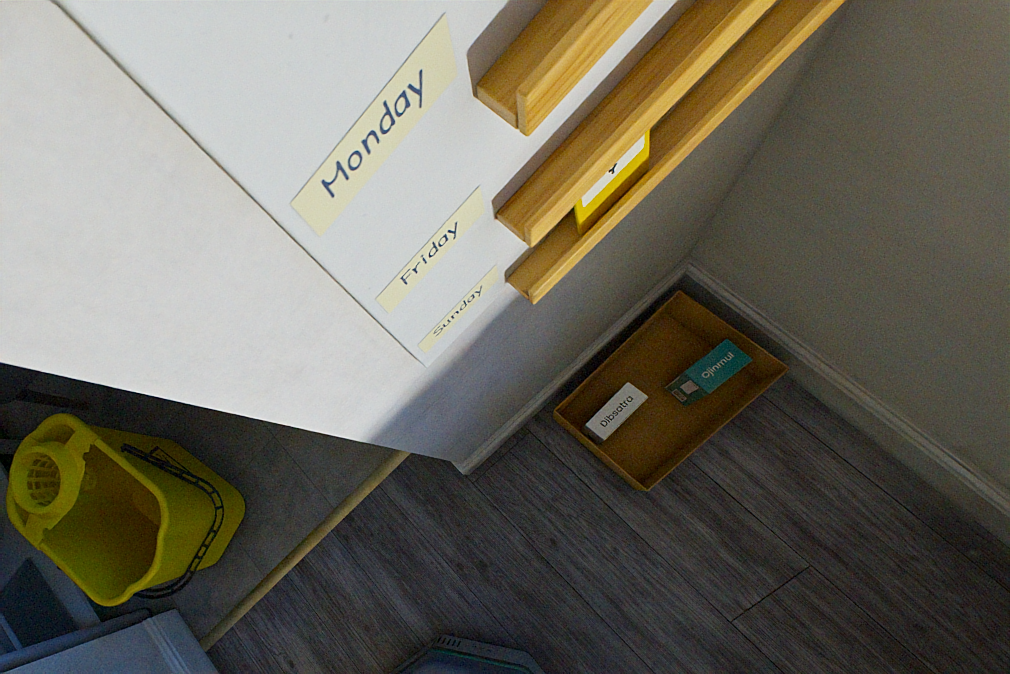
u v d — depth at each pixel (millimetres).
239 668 1638
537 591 1348
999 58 493
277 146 184
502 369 772
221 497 1532
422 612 1447
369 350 399
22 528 1404
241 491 1670
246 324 270
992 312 706
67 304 191
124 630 1536
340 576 1537
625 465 1291
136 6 127
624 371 1303
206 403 302
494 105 231
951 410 911
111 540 1551
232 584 1663
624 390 1158
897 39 548
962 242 663
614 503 1298
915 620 1100
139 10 128
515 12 215
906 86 576
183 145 175
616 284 858
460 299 410
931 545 1098
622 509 1291
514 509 1378
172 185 183
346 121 197
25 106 139
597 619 1298
